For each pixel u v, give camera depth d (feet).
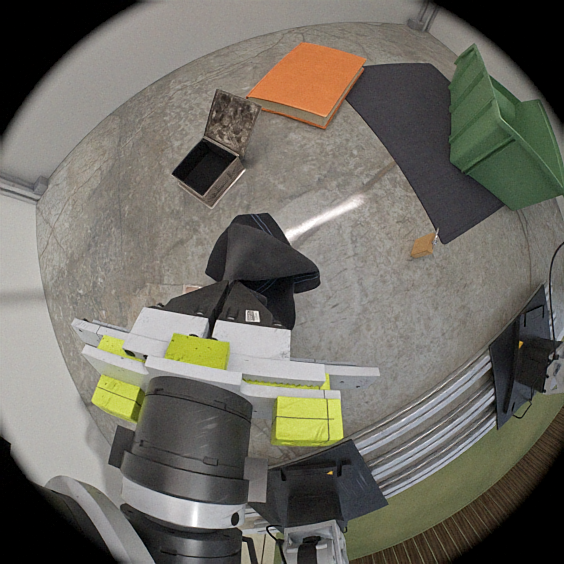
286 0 0.712
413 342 1.016
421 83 0.994
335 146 1.031
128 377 0.320
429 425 1.008
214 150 1.011
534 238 0.967
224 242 1.010
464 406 0.958
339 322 1.031
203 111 1.061
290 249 0.922
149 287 1.069
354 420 1.027
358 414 1.027
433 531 4.180
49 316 1.111
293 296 1.040
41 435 0.594
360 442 0.930
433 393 0.969
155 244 1.068
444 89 0.985
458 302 1.004
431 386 1.010
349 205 1.029
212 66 1.062
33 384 0.736
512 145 0.555
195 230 1.059
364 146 1.024
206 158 1.048
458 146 0.885
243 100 0.743
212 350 0.319
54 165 1.080
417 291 1.015
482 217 0.986
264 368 0.349
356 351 1.028
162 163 1.069
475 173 0.928
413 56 0.998
